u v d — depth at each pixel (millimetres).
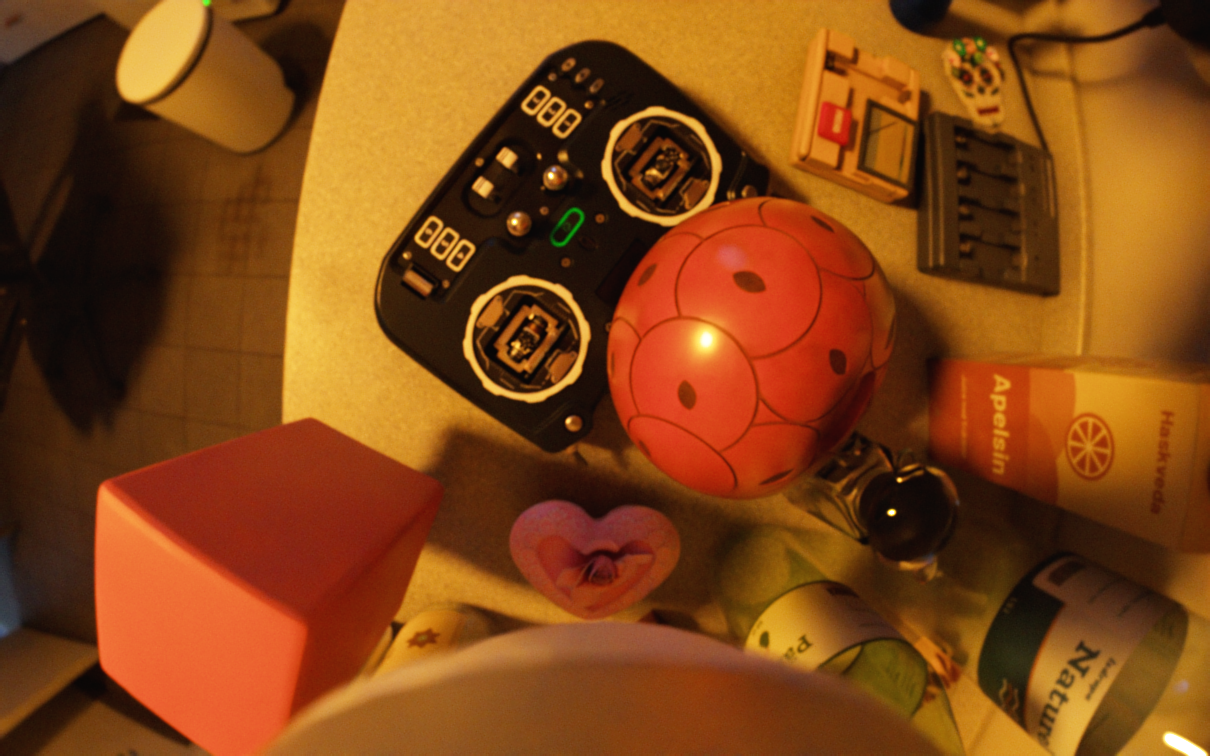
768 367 145
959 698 318
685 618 299
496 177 225
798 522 298
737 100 270
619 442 285
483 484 283
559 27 259
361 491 174
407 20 251
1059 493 187
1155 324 206
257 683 99
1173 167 175
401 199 263
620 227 232
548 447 243
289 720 102
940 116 251
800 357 144
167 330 1090
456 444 279
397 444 277
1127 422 146
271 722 101
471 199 225
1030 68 279
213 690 99
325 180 259
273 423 1139
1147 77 177
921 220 277
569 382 239
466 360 231
